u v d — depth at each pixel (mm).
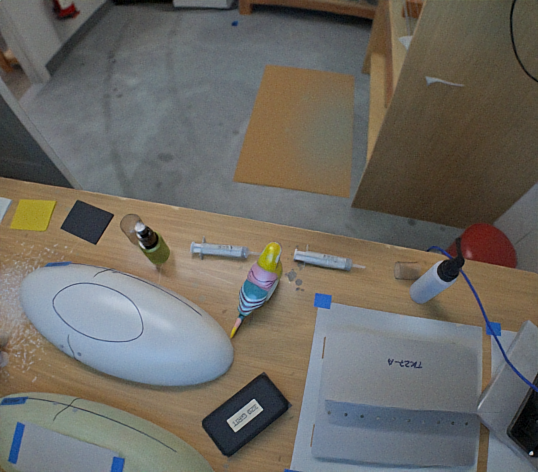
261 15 2453
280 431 467
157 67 2144
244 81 2061
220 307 551
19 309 539
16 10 1660
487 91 902
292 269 582
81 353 460
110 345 451
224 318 543
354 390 474
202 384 496
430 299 558
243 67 2129
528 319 538
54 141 1851
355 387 476
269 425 471
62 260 584
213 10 2499
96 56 2239
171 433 460
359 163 1768
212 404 483
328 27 2381
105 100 2002
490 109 956
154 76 2099
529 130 976
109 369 463
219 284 569
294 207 1641
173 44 2271
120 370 460
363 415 456
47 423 397
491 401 461
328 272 580
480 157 1152
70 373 494
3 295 549
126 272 576
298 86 2036
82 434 395
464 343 521
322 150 1798
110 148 1813
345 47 2257
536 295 558
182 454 420
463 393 467
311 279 574
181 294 560
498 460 433
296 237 609
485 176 1232
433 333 530
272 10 2493
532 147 1034
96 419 419
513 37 728
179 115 1923
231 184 1699
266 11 2485
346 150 1801
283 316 546
